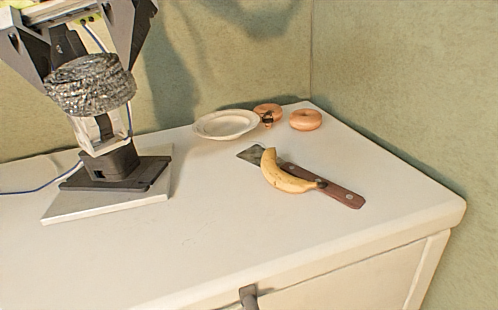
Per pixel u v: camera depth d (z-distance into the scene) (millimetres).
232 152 657
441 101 489
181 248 409
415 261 494
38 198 569
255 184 533
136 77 790
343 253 394
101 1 233
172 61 798
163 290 351
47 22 258
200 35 786
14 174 674
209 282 354
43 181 629
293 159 600
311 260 380
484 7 388
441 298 601
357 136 663
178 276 367
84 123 462
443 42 459
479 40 405
